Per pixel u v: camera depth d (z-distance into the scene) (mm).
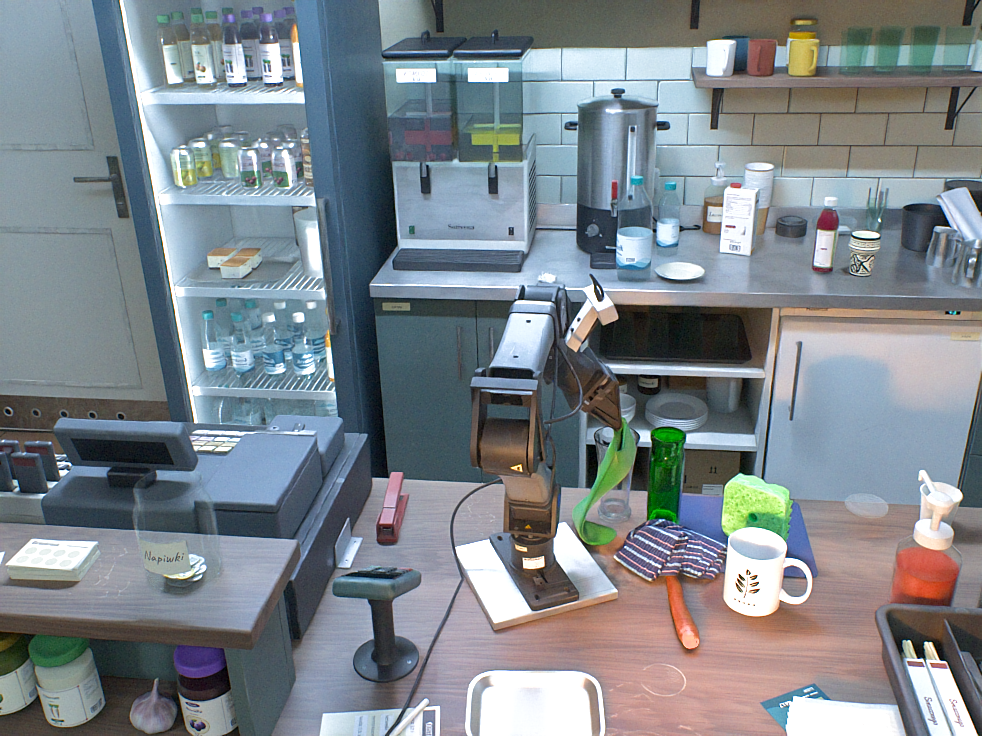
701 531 1549
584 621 1365
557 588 1394
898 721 1120
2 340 3704
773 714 1196
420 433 2933
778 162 3038
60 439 1354
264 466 1394
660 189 3124
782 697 1221
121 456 1363
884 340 2618
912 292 2553
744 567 1338
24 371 3751
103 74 3205
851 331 2620
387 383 2874
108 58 2514
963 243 2589
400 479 1632
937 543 1282
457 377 2834
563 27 2958
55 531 1236
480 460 1182
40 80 3243
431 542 1548
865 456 2772
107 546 1202
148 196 2668
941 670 1204
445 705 1225
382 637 1272
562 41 2975
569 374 1400
